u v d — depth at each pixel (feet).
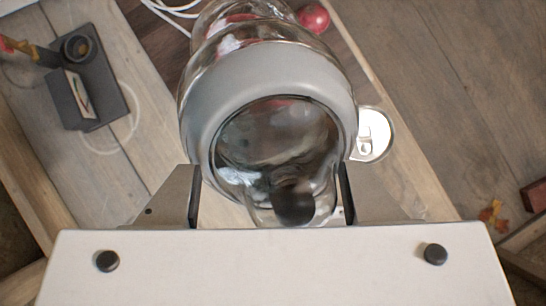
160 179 2.018
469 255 0.344
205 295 0.321
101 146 2.012
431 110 4.820
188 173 0.529
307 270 0.337
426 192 2.030
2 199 1.990
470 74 4.813
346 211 0.502
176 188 0.508
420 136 4.826
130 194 2.019
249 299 0.319
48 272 0.331
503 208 4.856
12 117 1.990
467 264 0.338
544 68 4.819
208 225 2.025
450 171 4.839
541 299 3.769
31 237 2.047
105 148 2.012
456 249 0.348
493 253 0.344
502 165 4.843
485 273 0.331
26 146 1.977
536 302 3.777
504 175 4.847
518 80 4.820
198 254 0.347
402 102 4.815
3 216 1.927
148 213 0.476
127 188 2.018
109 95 1.959
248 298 0.319
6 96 2.001
